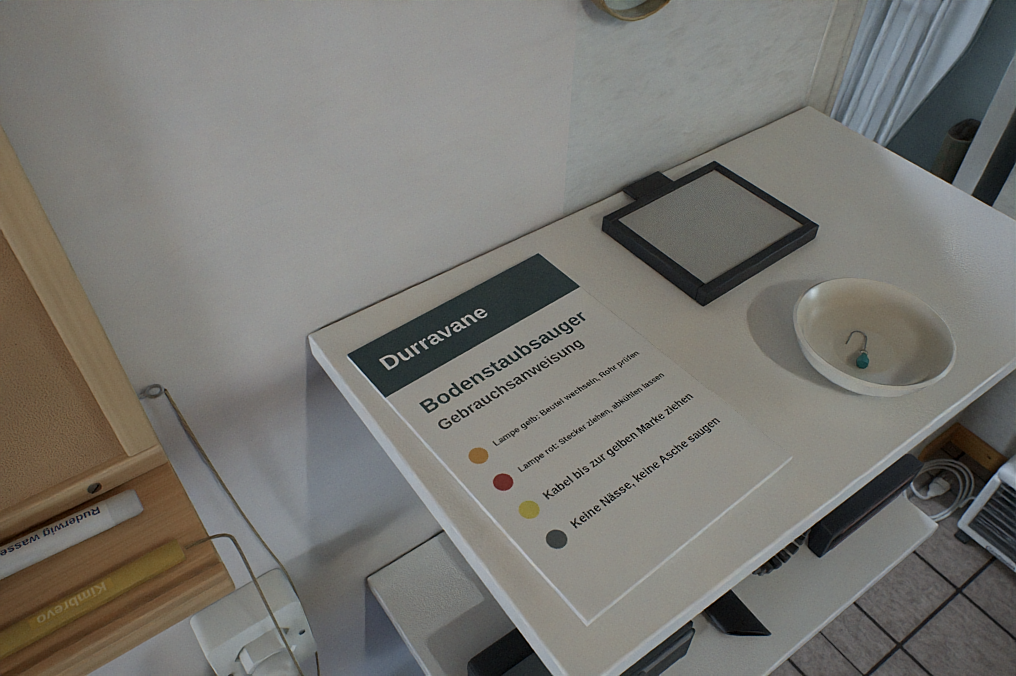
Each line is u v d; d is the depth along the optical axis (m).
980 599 1.740
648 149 0.598
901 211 0.590
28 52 0.321
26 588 0.424
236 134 0.395
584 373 0.476
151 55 0.350
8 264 0.357
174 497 0.462
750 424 0.452
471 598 0.714
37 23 0.317
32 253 0.354
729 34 0.573
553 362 0.482
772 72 0.633
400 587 0.720
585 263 0.548
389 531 0.706
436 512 0.425
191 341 0.455
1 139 0.319
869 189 0.608
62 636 0.407
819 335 0.492
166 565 0.428
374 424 0.456
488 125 0.490
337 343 0.496
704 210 0.573
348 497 0.638
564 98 0.514
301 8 0.377
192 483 0.524
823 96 0.695
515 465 0.432
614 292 0.529
